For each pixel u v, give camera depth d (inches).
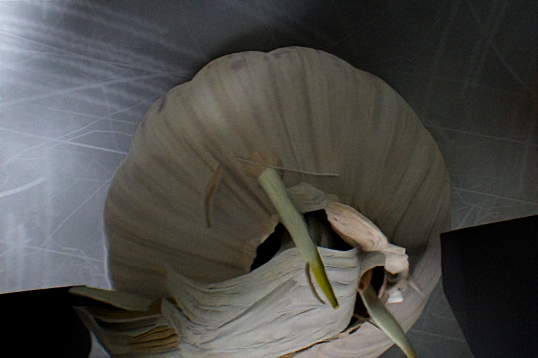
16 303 3.57
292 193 4.03
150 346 3.82
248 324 3.80
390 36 5.67
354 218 3.91
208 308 3.80
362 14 5.58
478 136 6.04
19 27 5.05
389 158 4.38
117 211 4.30
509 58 5.94
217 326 3.79
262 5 5.39
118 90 5.29
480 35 5.84
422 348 6.35
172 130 4.25
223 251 4.15
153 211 4.19
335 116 4.29
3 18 5.02
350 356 4.55
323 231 4.23
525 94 6.05
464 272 4.13
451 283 4.49
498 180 6.17
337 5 5.52
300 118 4.24
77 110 5.26
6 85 5.12
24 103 5.17
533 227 3.25
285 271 3.91
